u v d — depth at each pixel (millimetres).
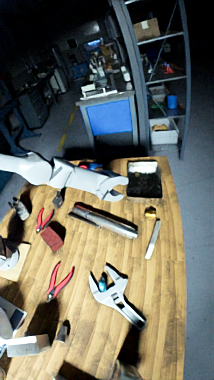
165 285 226
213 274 402
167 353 121
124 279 298
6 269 518
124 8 675
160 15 2557
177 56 2711
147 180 487
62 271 432
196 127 1153
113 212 491
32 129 3656
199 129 1108
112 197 389
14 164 358
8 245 616
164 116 1004
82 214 536
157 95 1220
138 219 412
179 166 1055
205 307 331
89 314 285
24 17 4521
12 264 521
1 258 469
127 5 707
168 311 180
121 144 1552
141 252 332
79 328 267
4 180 2424
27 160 362
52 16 4534
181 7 447
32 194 812
